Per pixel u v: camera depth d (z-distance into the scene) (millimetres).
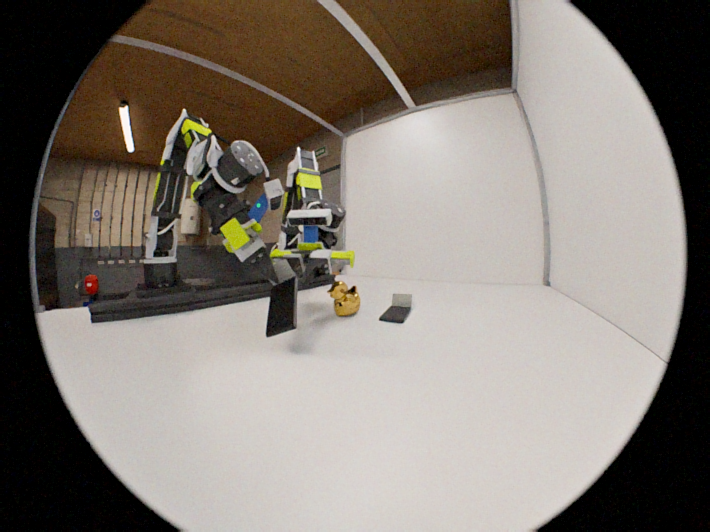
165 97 1021
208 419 96
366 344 268
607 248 185
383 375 189
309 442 98
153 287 296
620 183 125
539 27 135
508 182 604
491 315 336
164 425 69
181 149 317
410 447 92
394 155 900
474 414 111
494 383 143
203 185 215
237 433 92
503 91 532
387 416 127
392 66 1265
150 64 560
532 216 556
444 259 780
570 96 185
